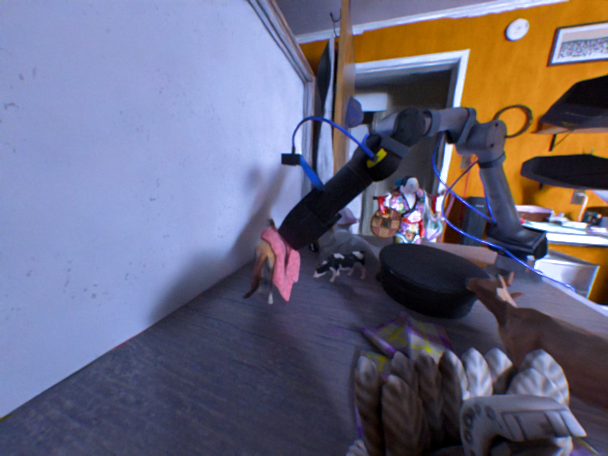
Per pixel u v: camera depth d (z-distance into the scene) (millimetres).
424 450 96
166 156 357
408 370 107
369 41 1849
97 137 268
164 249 371
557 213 1707
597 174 154
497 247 600
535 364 111
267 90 661
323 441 207
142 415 225
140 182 322
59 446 197
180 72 371
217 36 445
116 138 287
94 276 281
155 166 341
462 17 1640
